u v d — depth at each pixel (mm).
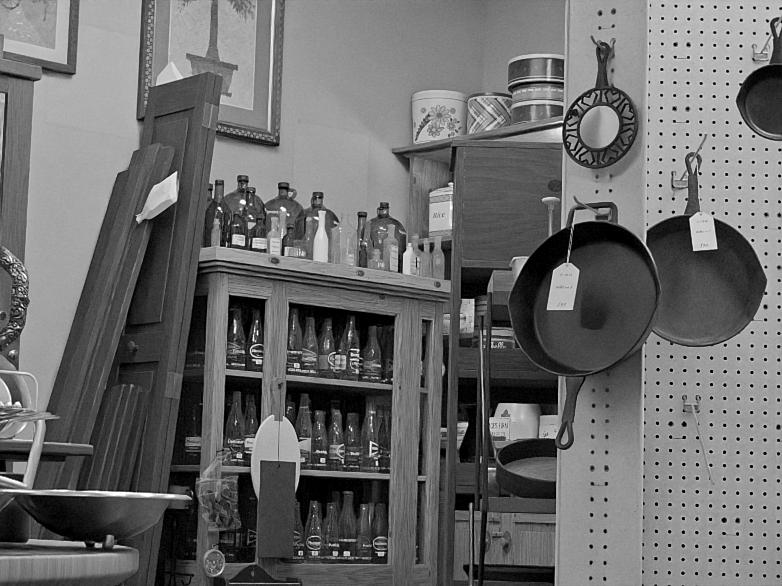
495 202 4452
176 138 5769
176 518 5547
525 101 6270
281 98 6376
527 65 6268
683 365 3449
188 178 5665
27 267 5646
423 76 6847
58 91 5766
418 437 6152
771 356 3449
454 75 6958
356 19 6639
